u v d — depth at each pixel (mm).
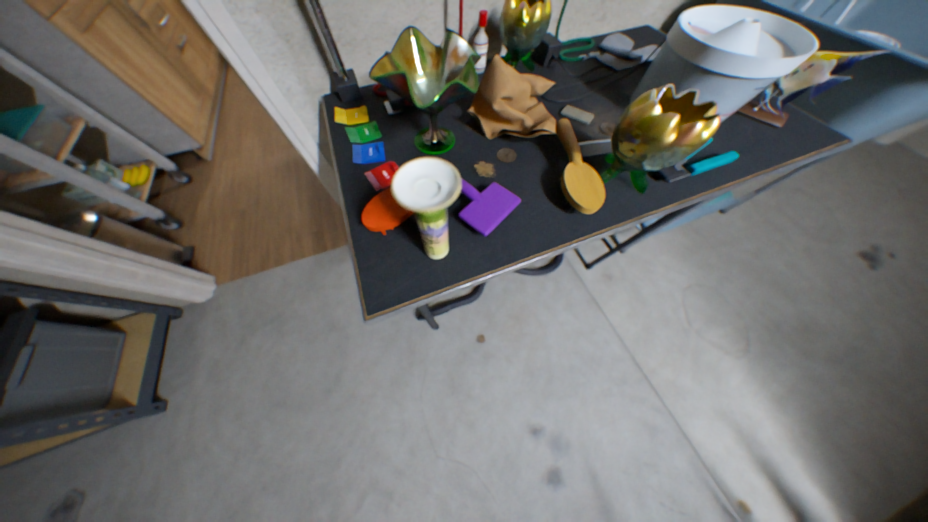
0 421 616
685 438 835
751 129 439
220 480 800
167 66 1386
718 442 825
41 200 1074
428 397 902
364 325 1031
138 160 1394
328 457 824
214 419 880
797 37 357
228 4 385
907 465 790
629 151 301
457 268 317
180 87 1430
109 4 1159
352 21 456
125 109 1185
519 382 920
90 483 802
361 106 492
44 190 1093
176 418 884
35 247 640
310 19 433
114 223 948
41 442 777
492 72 382
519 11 419
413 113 478
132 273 832
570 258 1165
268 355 981
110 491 791
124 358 893
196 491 788
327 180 753
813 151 409
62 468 821
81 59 1003
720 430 841
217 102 1817
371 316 293
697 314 1030
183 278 989
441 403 892
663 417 861
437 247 287
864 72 447
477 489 779
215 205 1359
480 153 420
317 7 374
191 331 1031
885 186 1344
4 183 861
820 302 1046
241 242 1239
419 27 501
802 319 1013
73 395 748
